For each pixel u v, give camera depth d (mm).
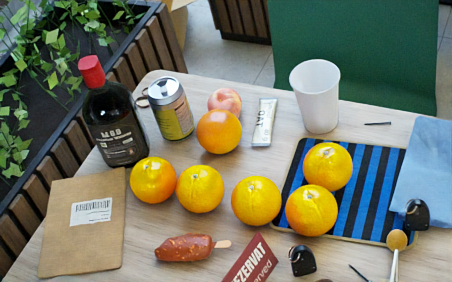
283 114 1213
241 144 1184
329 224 980
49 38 1303
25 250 1117
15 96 1416
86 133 1402
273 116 1203
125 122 1117
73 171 1375
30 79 1578
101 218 1127
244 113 1235
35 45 1532
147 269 1042
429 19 1363
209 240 1031
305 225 974
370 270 960
